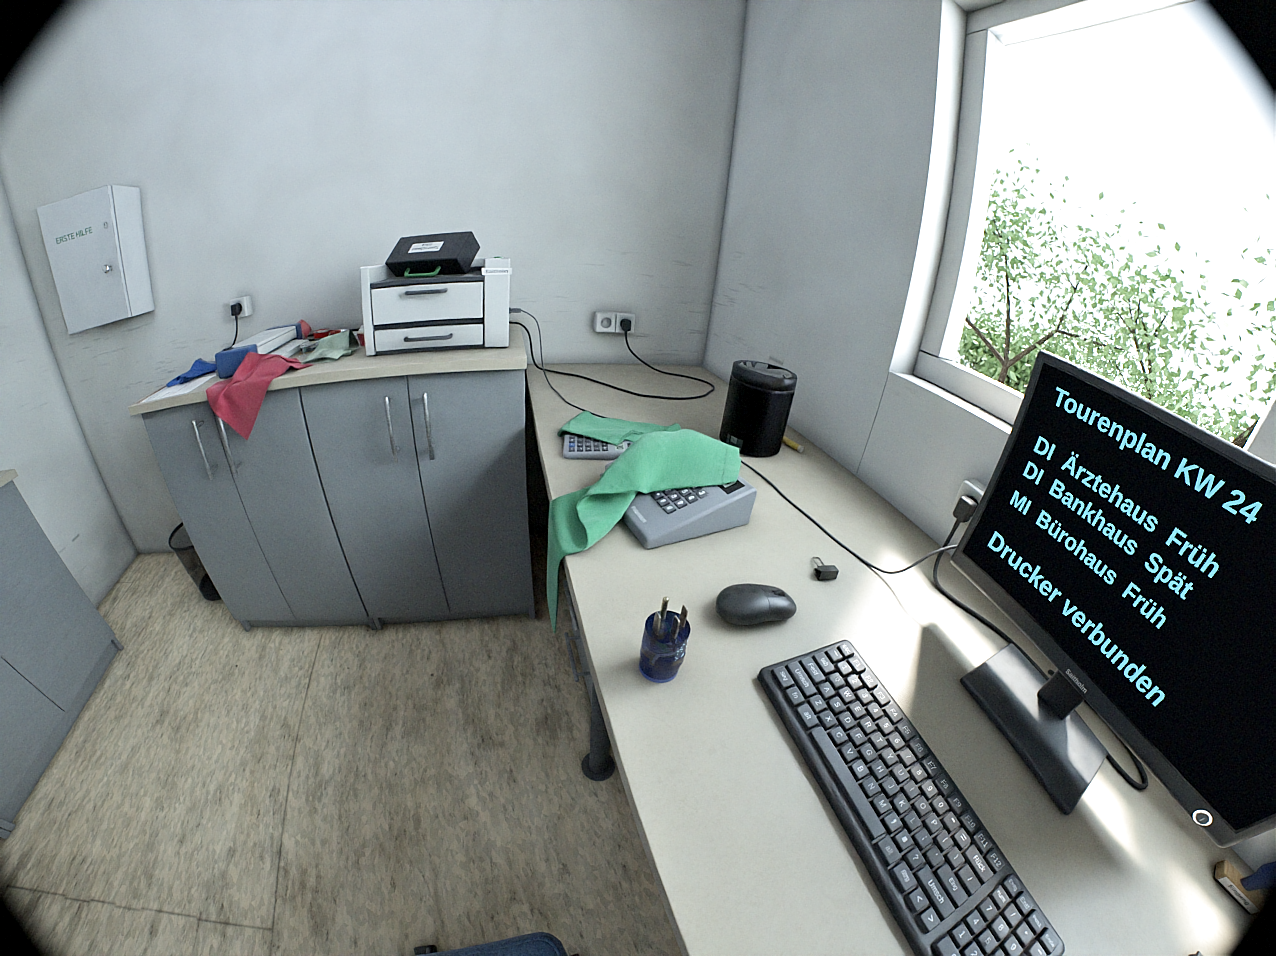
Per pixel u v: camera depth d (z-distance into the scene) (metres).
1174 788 0.150
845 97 0.684
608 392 1.236
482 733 1.014
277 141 0.751
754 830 0.288
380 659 1.153
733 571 0.598
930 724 0.374
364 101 0.795
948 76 0.445
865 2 0.492
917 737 0.343
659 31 0.899
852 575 0.608
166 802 0.510
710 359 1.584
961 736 0.353
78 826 0.329
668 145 1.158
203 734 0.722
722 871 0.256
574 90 0.979
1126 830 0.188
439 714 1.038
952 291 0.669
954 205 0.599
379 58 0.725
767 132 1.005
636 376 1.416
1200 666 0.158
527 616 1.415
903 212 0.658
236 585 0.973
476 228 1.157
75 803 0.362
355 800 0.754
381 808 0.758
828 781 0.316
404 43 0.722
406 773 0.861
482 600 1.281
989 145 0.490
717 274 1.454
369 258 1.091
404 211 1.050
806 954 0.185
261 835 0.574
